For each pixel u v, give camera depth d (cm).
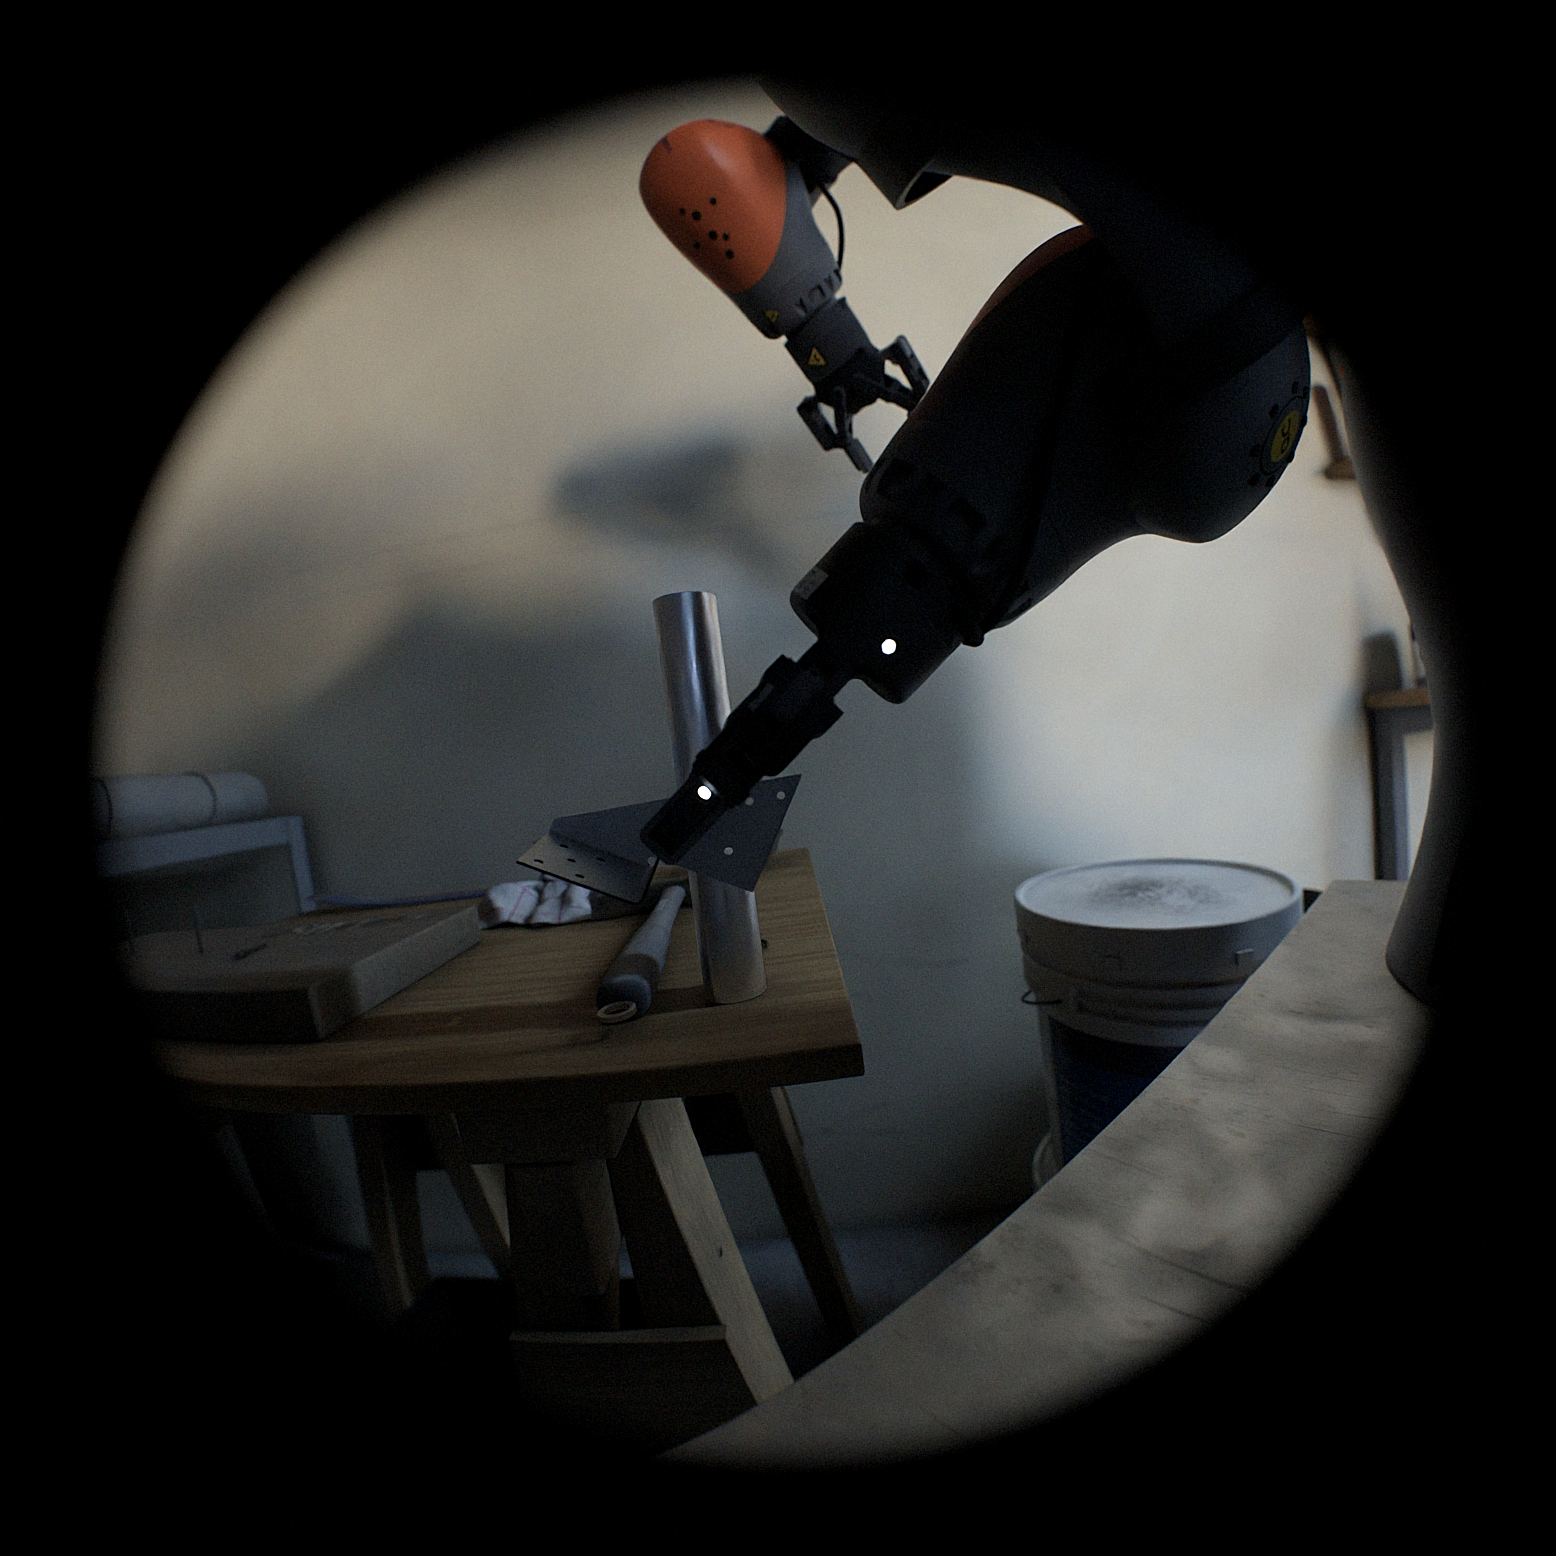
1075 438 21.9
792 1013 34.2
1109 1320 16.0
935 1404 14.4
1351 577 106.5
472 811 107.3
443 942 52.3
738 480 105.8
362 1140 80.2
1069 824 107.6
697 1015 35.5
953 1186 109.6
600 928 59.2
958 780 107.4
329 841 107.3
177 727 106.6
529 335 104.8
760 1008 35.4
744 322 104.9
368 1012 41.1
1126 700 107.1
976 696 107.0
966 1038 108.7
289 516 105.5
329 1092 29.6
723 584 106.3
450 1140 80.2
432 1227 109.6
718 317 104.8
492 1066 31.3
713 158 43.1
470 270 104.3
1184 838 107.8
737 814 32.8
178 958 45.5
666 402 105.3
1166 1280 17.0
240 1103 29.6
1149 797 107.6
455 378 105.0
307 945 47.7
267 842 95.6
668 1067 29.6
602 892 27.6
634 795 107.3
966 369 23.8
